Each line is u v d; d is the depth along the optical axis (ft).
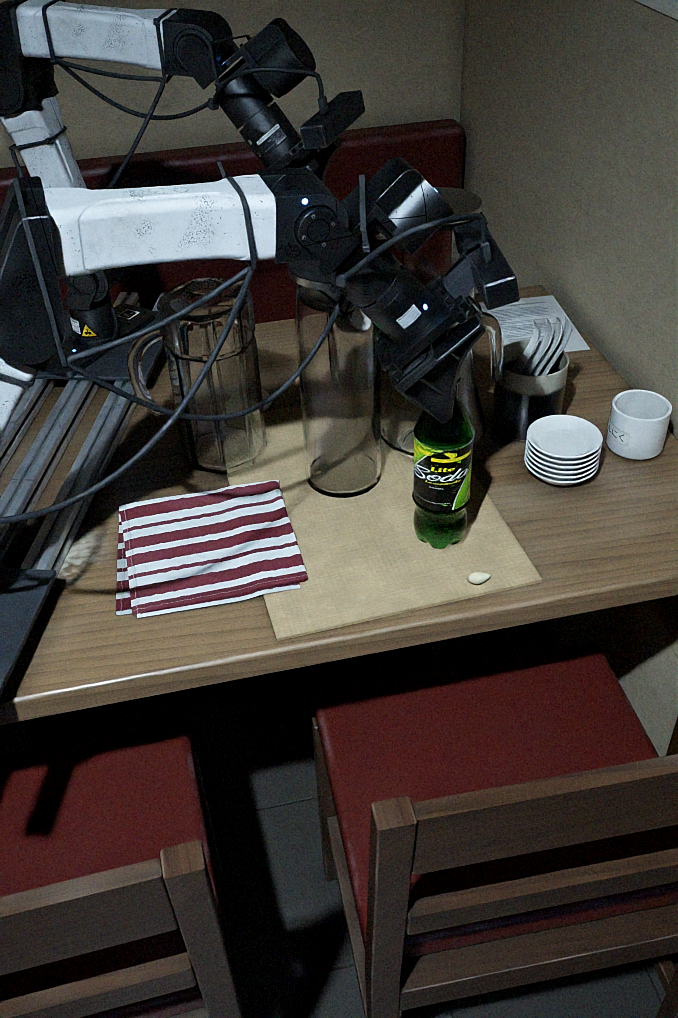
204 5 5.501
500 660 4.339
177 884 2.342
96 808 3.814
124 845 3.682
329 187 6.054
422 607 3.334
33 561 3.462
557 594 3.368
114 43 3.663
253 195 2.541
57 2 3.701
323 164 3.924
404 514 3.718
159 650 3.232
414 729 4.056
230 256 2.619
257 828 5.346
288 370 4.612
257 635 3.268
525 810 2.491
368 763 3.931
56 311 2.490
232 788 5.554
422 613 3.320
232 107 3.714
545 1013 4.526
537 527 3.650
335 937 4.848
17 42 3.680
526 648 6.306
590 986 4.614
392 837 2.426
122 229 2.485
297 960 4.764
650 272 4.162
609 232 4.471
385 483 3.875
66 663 3.202
